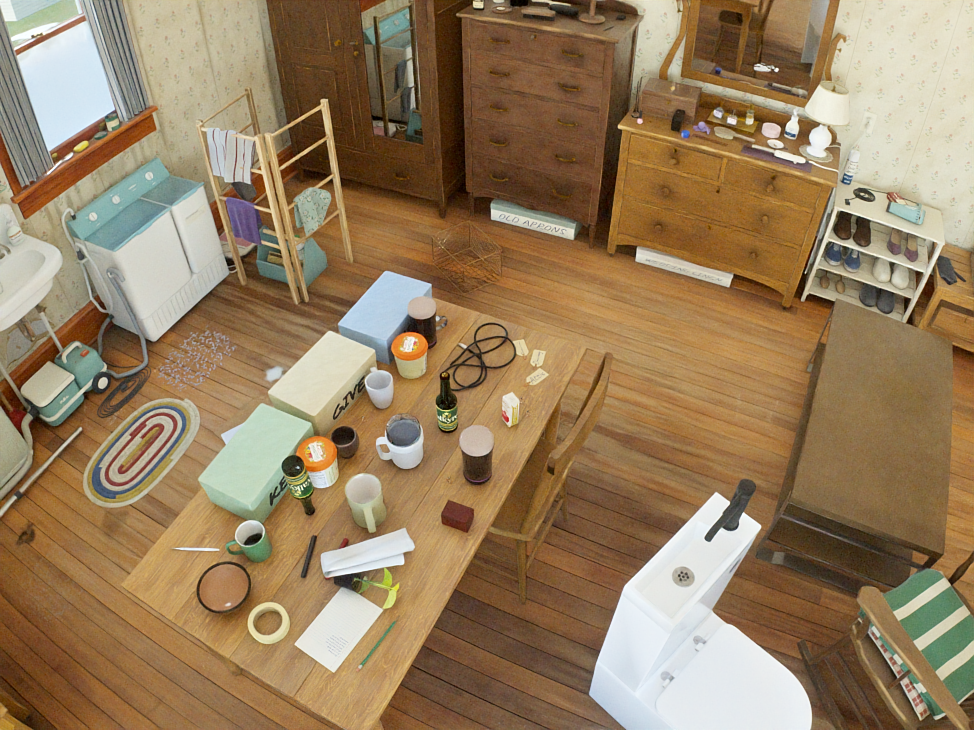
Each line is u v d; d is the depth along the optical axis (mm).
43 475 2789
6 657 2171
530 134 3593
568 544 2611
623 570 2528
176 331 3460
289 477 1682
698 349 3361
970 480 2757
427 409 2116
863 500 2207
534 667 2266
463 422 2080
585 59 3163
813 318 3530
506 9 3286
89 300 3325
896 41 2805
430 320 2196
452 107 3772
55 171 2825
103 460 2855
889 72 2923
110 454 2881
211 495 1827
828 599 2403
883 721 2043
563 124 3427
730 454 2905
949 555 2496
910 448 2359
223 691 2170
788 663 2235
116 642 2267
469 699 2185
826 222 3437
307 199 3293
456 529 1820
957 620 1833
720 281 3702
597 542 2616
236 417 3046
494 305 3589
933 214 3168
